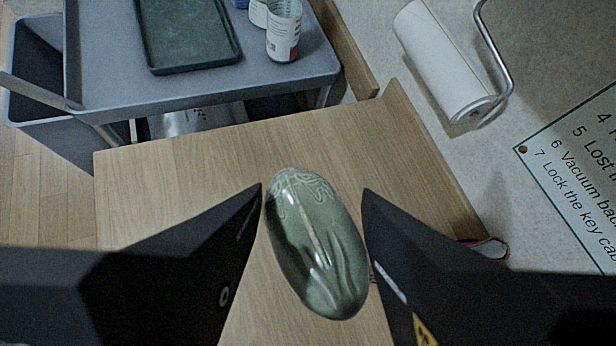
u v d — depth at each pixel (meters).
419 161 0.467
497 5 0.301
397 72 0.484
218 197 0.400
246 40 0.624
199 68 0.562
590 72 0.242
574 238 0.285
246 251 0.096
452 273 0.055
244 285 0.356
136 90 0.527
